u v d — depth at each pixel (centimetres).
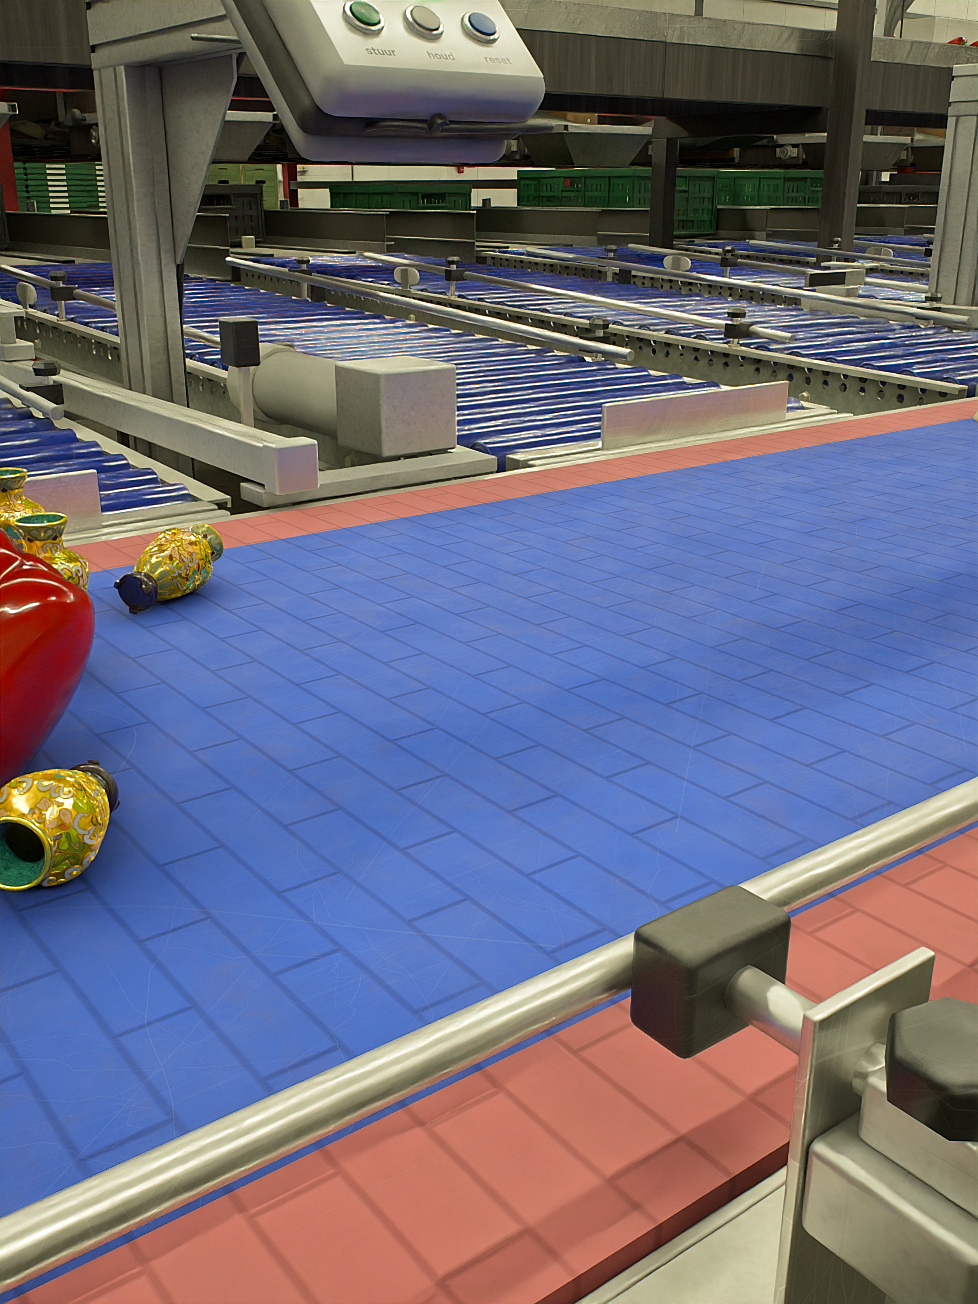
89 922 42.2
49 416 121.6
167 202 132.2
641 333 200.8
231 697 60.9
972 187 215.3
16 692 48.7
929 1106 23.9
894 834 35.7
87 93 374.5
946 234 220.9
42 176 837.5
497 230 414.8
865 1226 25.2
